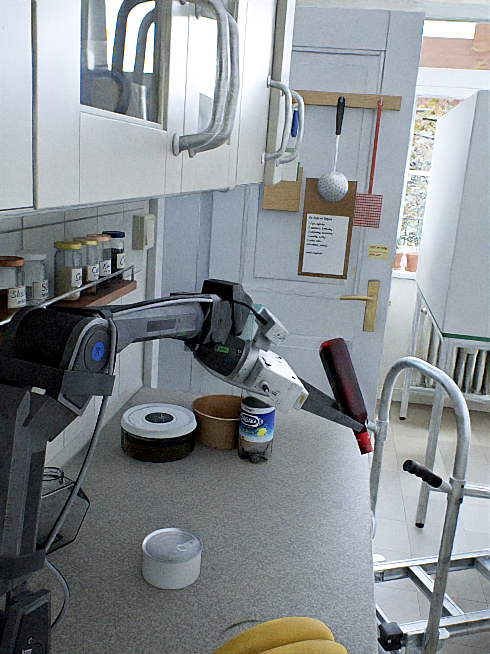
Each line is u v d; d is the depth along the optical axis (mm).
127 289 1290
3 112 302
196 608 874
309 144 2273
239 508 1136
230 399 1484
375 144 2209
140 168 504
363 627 861
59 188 368
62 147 366
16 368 579
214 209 2362
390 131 2224
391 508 2988
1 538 564
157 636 818
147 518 1083
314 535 1069
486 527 2884
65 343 577
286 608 887
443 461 3526
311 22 2176
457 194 2602
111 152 441
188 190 659
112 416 1485
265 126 1154
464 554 2169
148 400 1610
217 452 1349
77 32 369
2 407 560
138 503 1128
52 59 343
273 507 1148
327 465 1327
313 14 2169
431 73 4164
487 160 2440
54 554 968
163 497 1154
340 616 879
